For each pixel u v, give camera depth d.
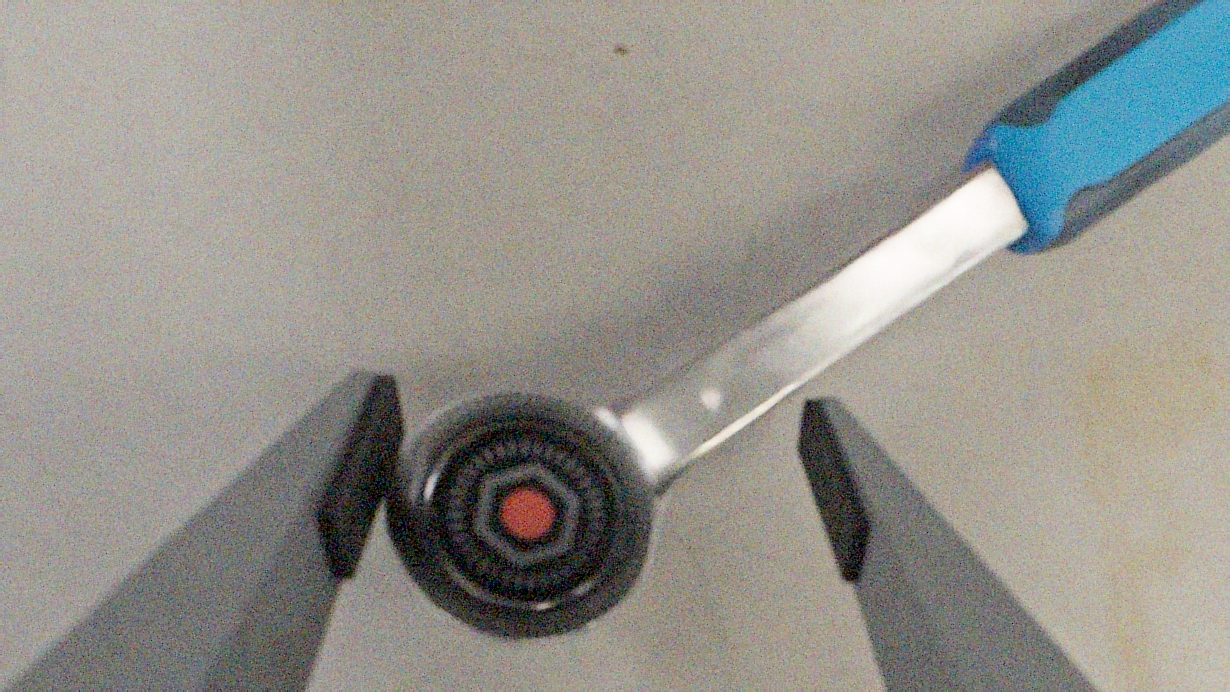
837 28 0.127
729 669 0.132
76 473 0.109
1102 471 0.144
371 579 0.119
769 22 0.124
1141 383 0.144
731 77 0.124
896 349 0.134
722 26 0.123
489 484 0.091
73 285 0.107
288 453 0.085
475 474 0.091
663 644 0.129
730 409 0.109
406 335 0.117
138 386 0.110
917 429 0.136
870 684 0.138
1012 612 0.080
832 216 0.129
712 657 0.131
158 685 0.058
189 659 0.061
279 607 0.072
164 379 0.110
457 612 0.093
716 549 0.130
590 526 0.095
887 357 0.133
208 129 0.109
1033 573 0.143
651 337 0.124
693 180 0.124
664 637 0.129
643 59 0.121
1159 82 0.121
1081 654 0.147
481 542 0.092
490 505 0.092
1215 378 0.148
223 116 0.109
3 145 0.104
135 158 0.107
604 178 0.121
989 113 0.134
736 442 0.129
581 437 0.095
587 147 0.120
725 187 0.125
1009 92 0.134
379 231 0.115
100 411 0.109
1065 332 0.140
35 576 0.109
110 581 0.111
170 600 0.065
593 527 0.095
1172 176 0.142
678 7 0.121
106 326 0.108
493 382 0.120
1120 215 0.141
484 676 0.123
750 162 0.125
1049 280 0.139
